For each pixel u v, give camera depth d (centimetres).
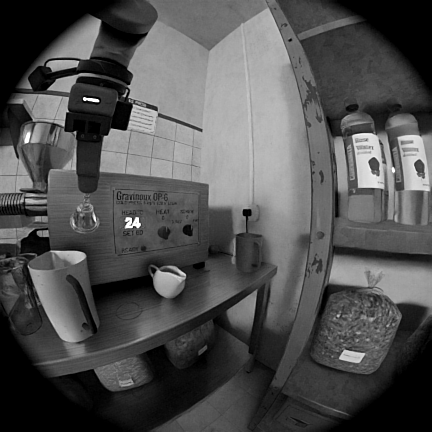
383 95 19.6
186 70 85.8
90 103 8.0
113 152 61.9
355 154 19.8
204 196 52.7
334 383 15.8
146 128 72.7
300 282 55.1
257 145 69.7
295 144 55.5
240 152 77.9
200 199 51.4
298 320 19.6
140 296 31.7
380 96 20.5
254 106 68.8
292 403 20.3
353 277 39.4
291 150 57.1
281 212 62.3
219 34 77.6
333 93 27.9
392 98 13.0
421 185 11.5
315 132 17.6
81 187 13.7
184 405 27.5
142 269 37.2
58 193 21.0
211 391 35.6
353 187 21.2
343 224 18.0
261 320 55.9
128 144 67.2
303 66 16.3
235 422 27.4
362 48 10.6
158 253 40.9
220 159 89.6
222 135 87.8
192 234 46.5
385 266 31.0
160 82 73.6
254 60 64.2
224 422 27.5
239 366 49.6
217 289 39.2
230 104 81.6
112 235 31.3
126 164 68.0
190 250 49.3
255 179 71.7
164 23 58.6
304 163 53.5
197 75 94.0
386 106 22.7
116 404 19.5
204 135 101.6
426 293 17.0
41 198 22.7
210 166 96.8
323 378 18.4
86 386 20.8
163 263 42.1
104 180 29.1
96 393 20.1
